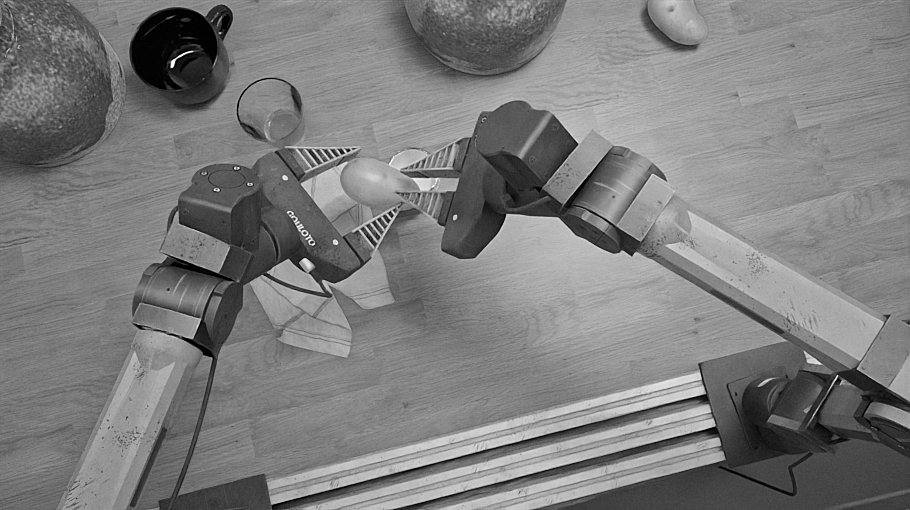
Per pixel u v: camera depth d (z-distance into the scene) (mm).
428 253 1010
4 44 848
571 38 1056
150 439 561
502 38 931
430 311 998
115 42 1059
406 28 1060
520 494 932
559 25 1059
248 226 647
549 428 944
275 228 704
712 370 948
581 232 616
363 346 991
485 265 1007
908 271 1002
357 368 987
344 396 981
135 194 1025
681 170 1026
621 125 1036
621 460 946
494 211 715
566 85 1045
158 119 1041
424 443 942
